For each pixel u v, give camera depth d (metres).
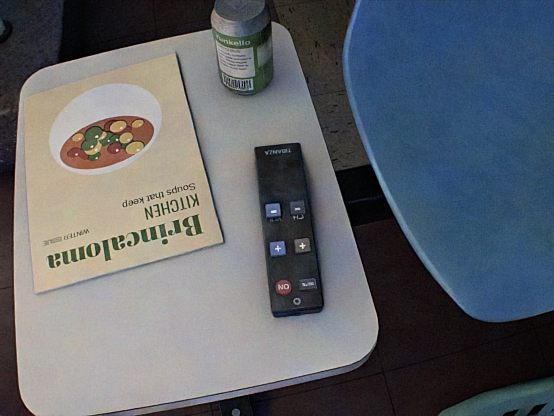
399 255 1.078
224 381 0.527
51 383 0.526
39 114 0.675
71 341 0.546
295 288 0.545
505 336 0.997
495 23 0.723
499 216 0.599
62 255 0.585
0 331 1.018
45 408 0.514
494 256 0.569
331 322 0.552
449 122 0.676
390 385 0.965
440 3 0.696
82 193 0.620
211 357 0.538
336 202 0.613
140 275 0.578
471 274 0.558
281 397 0.961
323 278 0.573
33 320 0.556
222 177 0.630
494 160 0.650
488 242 0.578
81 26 1.345
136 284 0.574
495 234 0.585
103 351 0.541
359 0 0.637
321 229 0.598
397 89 0.681
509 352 0.983
